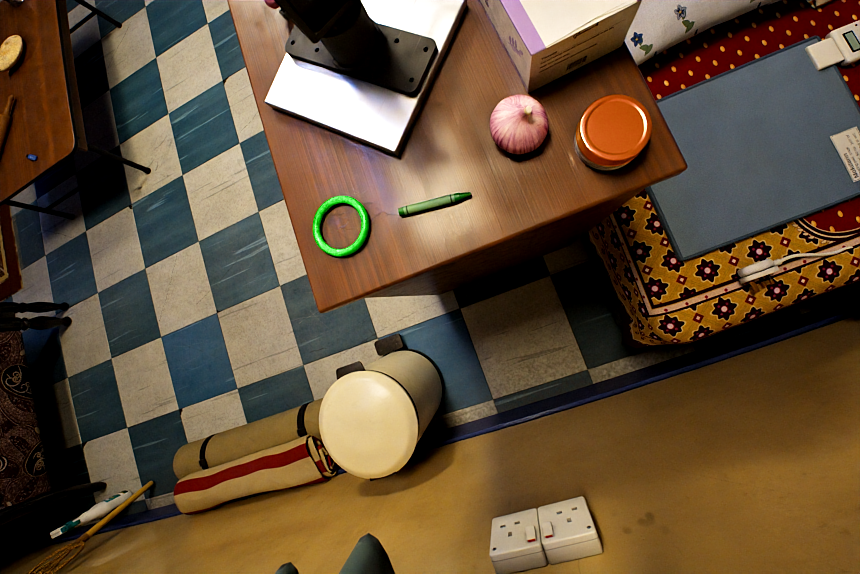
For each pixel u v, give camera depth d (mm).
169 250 1455
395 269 436
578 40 348
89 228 1576
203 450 1207
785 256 615
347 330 1249
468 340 1151
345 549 667
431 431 1160
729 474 488
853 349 672
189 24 1515
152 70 1548
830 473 413
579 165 394
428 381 1014
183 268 1432
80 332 1550
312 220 467
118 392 1476
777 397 626
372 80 431
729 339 979
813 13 622
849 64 594
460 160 426
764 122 623
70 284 1584
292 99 467
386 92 436
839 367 633
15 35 1273
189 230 1437
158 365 1433
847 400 532
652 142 378
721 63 658
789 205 607
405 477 910
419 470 924
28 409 1299
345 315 1254
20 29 1307
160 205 1482
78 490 1358
